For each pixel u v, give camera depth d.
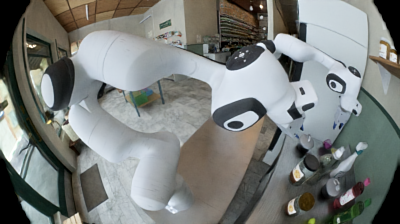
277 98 0.169
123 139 0.226
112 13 2.730
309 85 0.177
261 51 0.142
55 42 0.967
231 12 4.100
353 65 0.260
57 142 0.810
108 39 0.129
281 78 0.152
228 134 0.850
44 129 0.554
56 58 1.159
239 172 0.585
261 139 1.600
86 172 1.052
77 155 1.281
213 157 0.691
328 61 0.295
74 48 2.385
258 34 7.209
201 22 3.560
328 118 0.553
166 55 0.199
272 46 0.448
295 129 0.255
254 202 0.723
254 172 1.178
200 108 2.430
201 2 3.122
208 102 2.622
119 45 0.136
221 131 0.883
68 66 0.104
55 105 0.099
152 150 0.278
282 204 0.302
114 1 1.905
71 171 0.939
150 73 0.185
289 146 0.553
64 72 0.100
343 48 0.281
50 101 0.087
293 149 0.528
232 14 4.136
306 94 0.174
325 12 0.253
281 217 0.256
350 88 0.182
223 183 0.539
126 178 1.134
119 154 0.215
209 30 4.001
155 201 0.188
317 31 0.383
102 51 0.127
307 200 0.203
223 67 0.273
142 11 3.820
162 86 3.721
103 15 2.490
